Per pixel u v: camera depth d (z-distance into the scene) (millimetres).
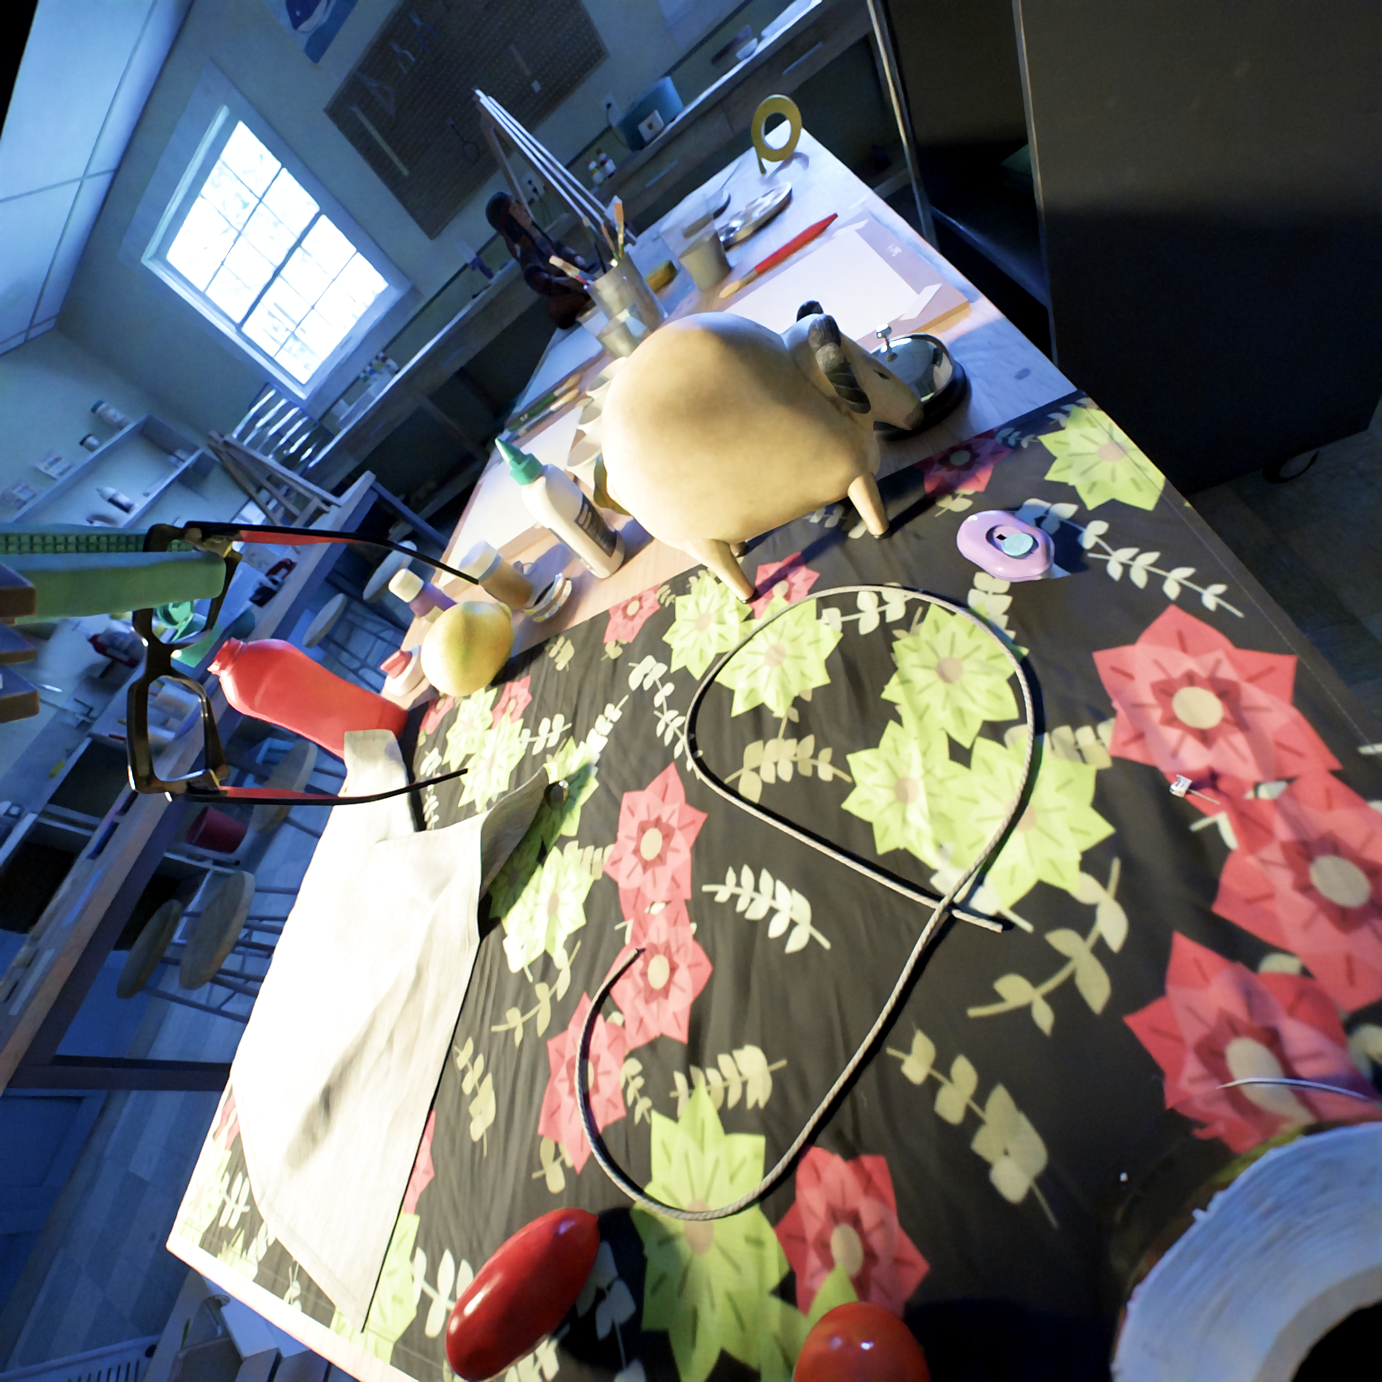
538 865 336
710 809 286
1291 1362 60
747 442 258
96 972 1089
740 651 335
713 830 278
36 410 2857
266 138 2379
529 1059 265
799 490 284
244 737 3357
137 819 1252
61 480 2714
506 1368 172
